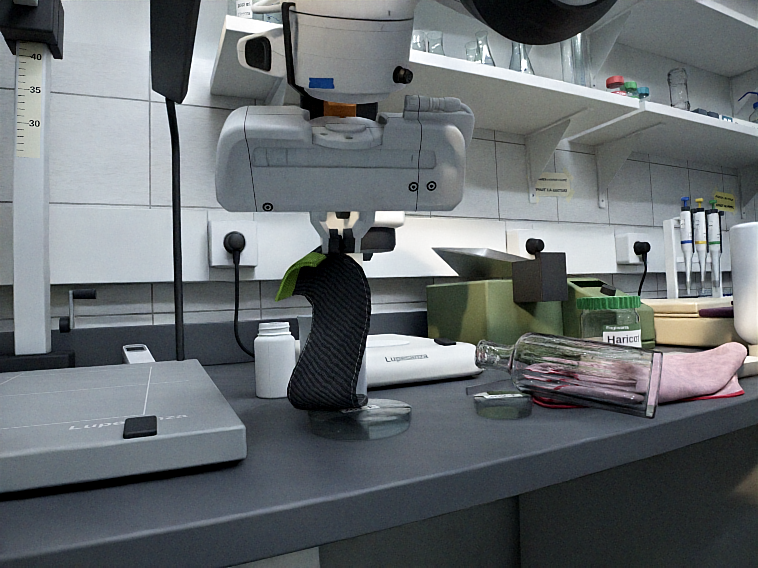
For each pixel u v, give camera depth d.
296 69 0.324
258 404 0.530
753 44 1.451
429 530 1.105
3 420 0.344
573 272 1.256
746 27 1.352
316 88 0.321
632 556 0.882
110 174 0.867
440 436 0.381
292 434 0.403
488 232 1.148
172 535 0.236
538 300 0.787
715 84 1.662
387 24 0.303
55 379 0.553
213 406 0.382
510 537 1.199
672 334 0.860
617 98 1.070
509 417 0.430
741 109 1.726
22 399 0.429
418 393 0.558
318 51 0.307
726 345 0.512
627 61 1.465
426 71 0.890
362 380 0.490
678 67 1.574
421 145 0.376
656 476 0.838
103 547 0.223
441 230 1.095
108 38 0.873
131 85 0.887
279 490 0.282
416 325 1.071
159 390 0.461
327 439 0.385
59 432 0.308
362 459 0.333
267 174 0.370
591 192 1.368
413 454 0.339
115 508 0.259
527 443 0.352
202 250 0.882
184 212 0.871
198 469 0.322
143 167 0.891
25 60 0.665
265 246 0.930
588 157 1.370
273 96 0.957
